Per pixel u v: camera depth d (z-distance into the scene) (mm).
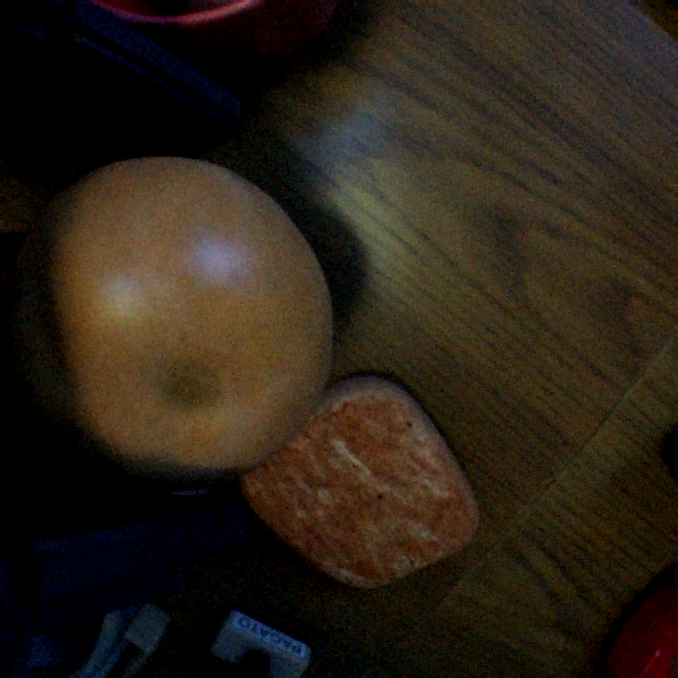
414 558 236
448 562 271
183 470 90
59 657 149
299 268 91
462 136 228
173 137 99
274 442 97
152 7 191
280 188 239
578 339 242
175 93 85
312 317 93
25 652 54
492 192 232
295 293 89
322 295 98
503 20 216
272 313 85
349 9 220
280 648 269
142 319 76
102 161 190
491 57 220
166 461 87
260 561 279
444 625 280
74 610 65
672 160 222
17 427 115
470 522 234
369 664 289
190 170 86
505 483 259
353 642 286
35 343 79
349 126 231
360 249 242
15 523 68
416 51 222
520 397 250
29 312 79
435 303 244
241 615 278
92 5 69
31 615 60
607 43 214
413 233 238
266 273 84
